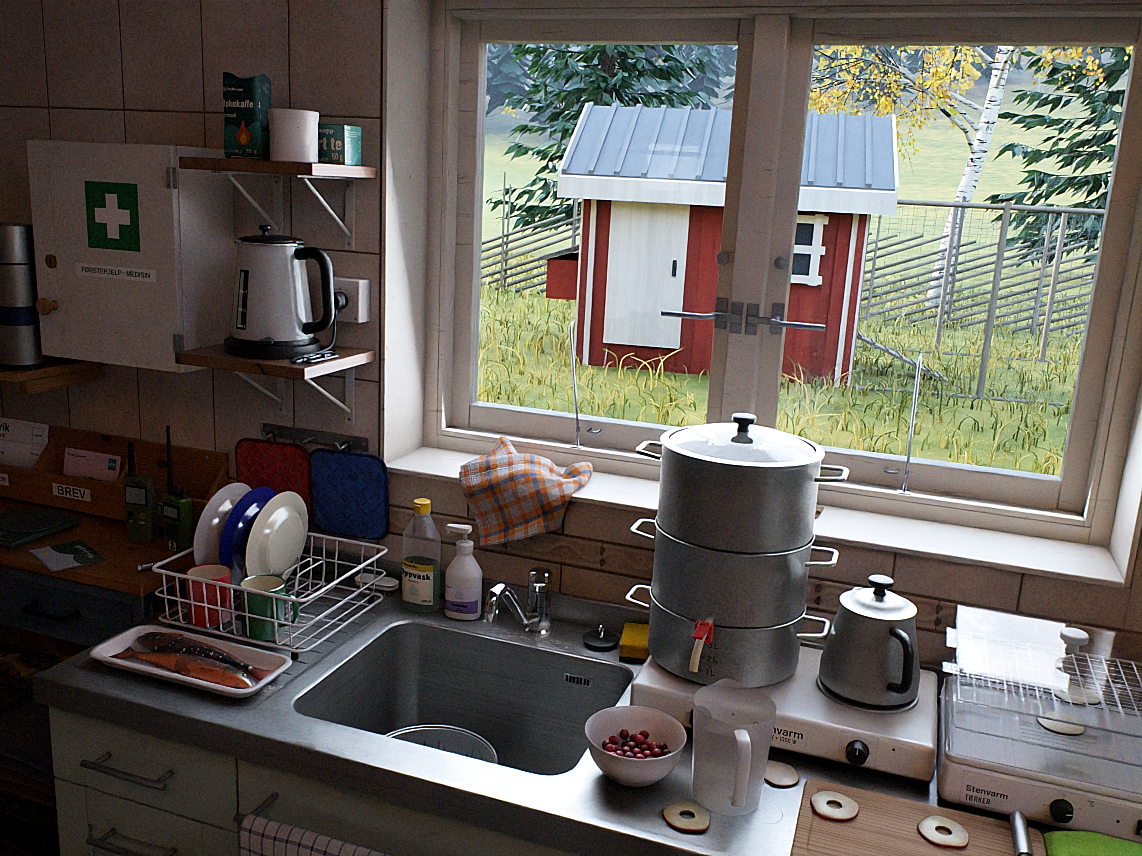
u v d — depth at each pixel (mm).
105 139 2166
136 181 1945
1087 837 1344
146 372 2258
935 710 1588
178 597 1847
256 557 1912
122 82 2124
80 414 2350
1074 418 1827
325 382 2101
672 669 1628
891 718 1551
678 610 1602
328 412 2114
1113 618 1668
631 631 1894
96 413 2333
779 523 1536
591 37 1984
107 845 1681
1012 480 1884
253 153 1886
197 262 2009
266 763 1544
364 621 1971
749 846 1343
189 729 1585
